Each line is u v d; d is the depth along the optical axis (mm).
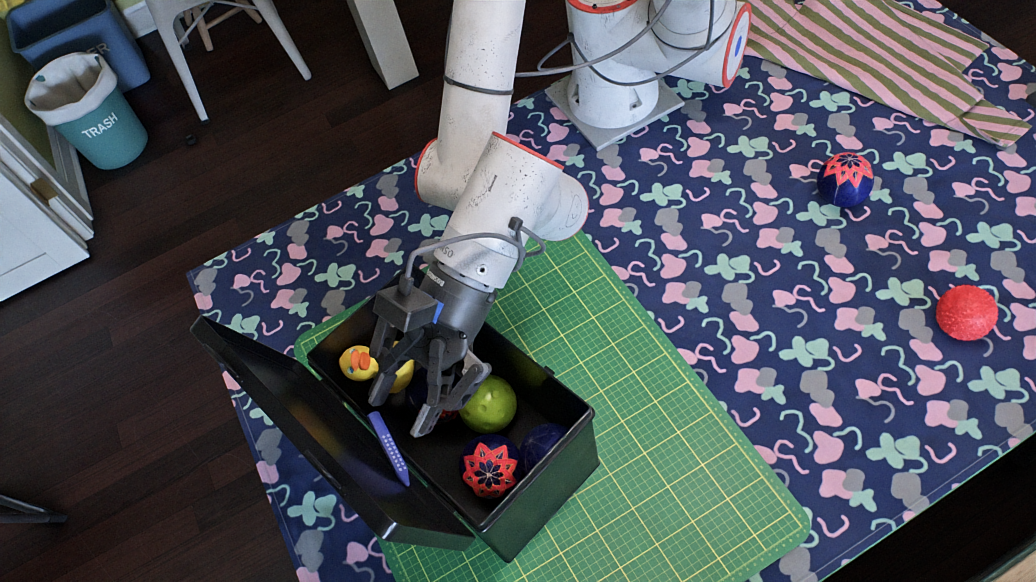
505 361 936
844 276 1039
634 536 895
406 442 998
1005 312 977
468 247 743
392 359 805
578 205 858
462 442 986
